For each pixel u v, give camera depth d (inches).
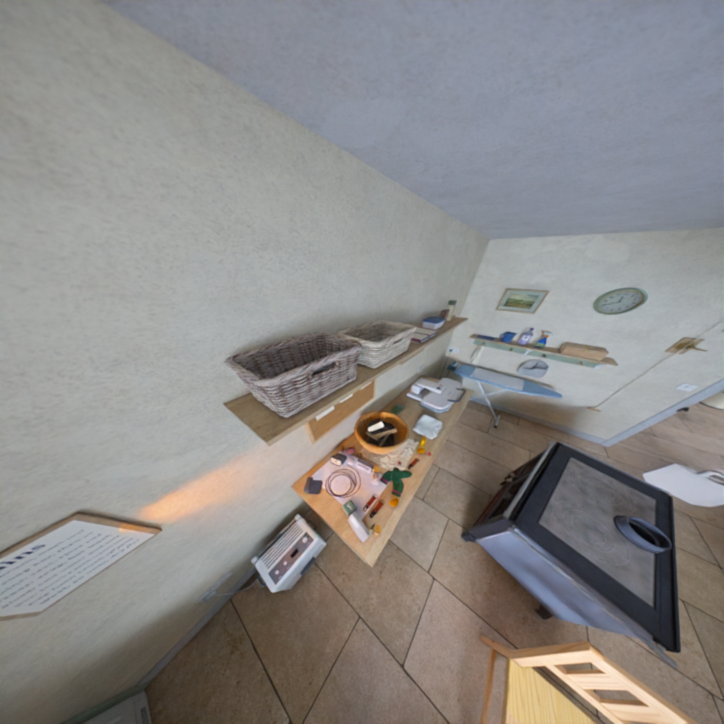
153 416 18.52
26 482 14.39
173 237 14.26
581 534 39.04
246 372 17.31
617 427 86.30
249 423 20.36
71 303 12.32
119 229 12.39
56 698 24.79
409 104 14.52
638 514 42.49
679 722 21.83
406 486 46.22
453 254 55.43
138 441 18.54
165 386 18.13
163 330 16.21
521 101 14.05
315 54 11.24
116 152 11.15
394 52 11.05
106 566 21.29
